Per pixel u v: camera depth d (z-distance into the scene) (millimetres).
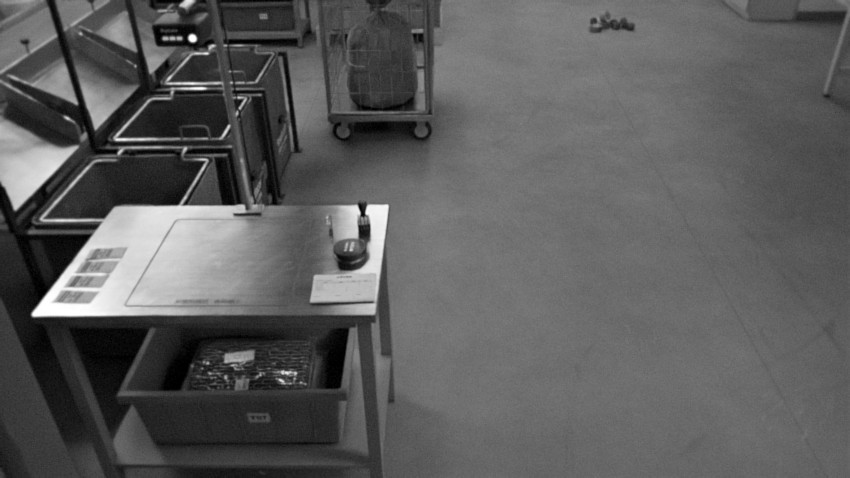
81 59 3093
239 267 1782
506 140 4125
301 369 2038
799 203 3461
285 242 1875
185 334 2208
